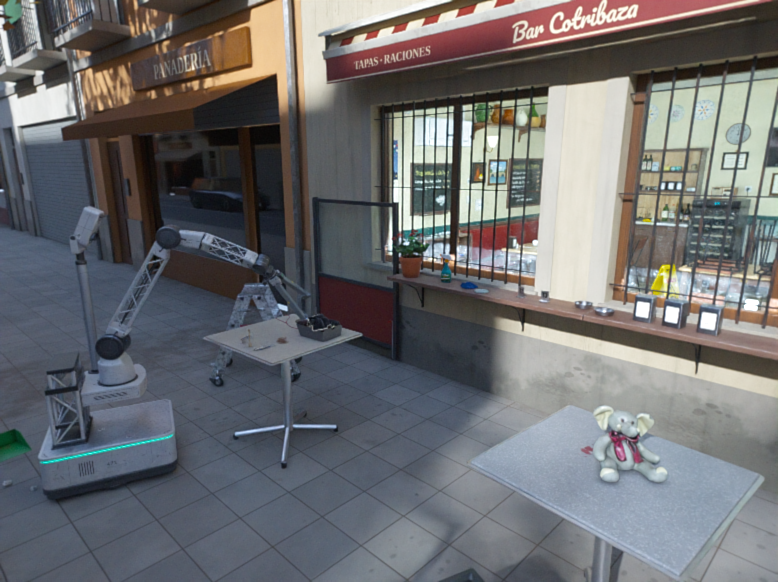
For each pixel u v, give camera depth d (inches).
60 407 122.24
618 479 69.53
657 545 58.66
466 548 98.36
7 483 118.76
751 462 117.90
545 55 134.56
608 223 130.13
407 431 141.15
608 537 60.14
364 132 184.45
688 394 124.30
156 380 175.85
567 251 139.10
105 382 117.19
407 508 109.60
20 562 96.57
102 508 110.74
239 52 226.14
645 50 118.34
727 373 118.05
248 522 105.66
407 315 185.14
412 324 184.15
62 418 112.83
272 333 132.14
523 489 68.36
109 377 116.83
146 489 116.84
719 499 66.81
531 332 150.98
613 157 126.71
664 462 74.77
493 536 101.53
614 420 72.99
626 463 71.39
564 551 97.86
